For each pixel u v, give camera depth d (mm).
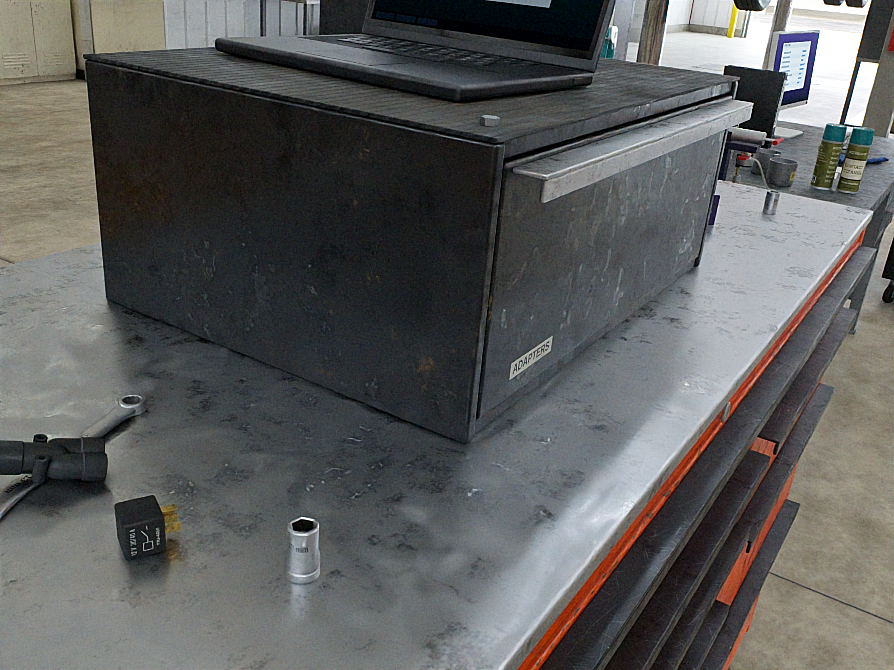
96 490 617
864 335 4159
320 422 727
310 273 746
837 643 2206
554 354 820
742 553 1396
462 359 683
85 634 492
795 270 1207
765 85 3342
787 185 2820
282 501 622
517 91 783
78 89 8506
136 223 857
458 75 773
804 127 3982
